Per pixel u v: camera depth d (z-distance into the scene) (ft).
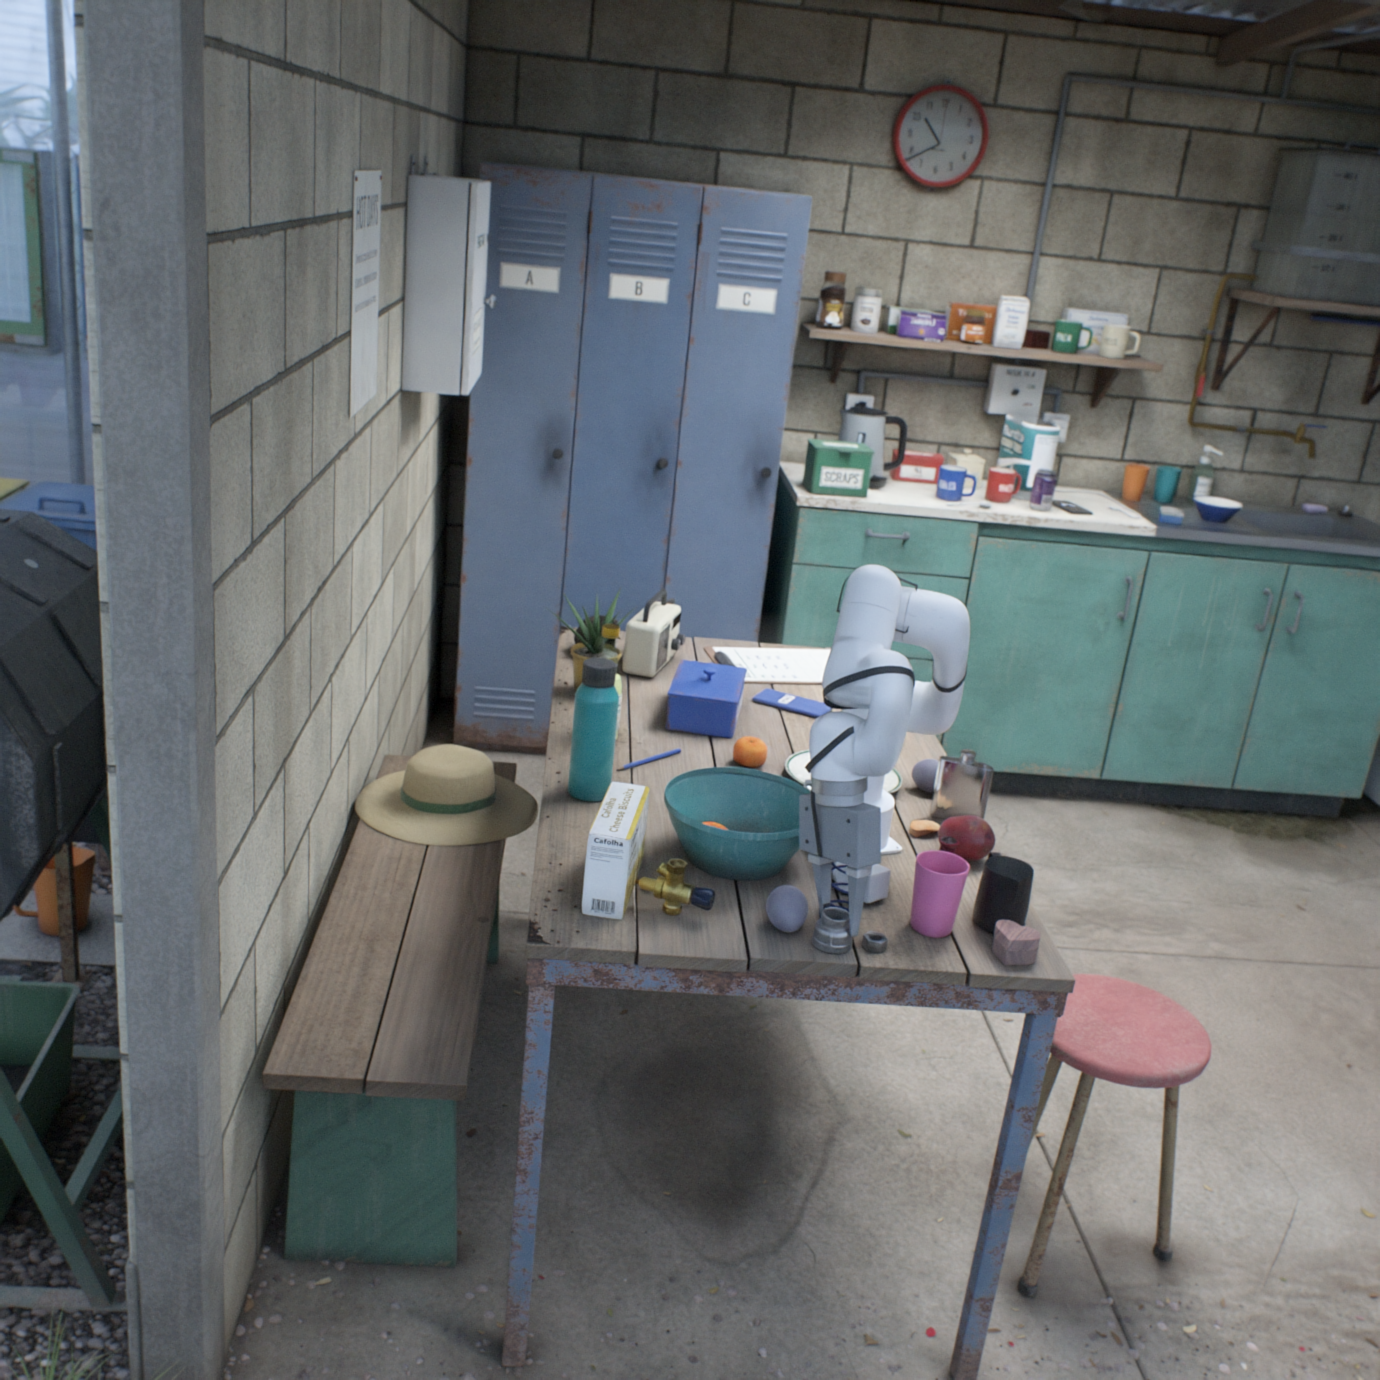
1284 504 15.135
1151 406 14.697
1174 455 14.892
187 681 5.295
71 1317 7.066
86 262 4.776
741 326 12.863
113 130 4.619
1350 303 13.622
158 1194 6.108
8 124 13.845
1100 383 14.416
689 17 13.208
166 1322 6.356
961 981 6.327
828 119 13.576
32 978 9.779
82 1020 9.351
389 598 10.763
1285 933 12.248
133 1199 6.131
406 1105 7.232
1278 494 15.093
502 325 12.764
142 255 4.758
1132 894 12.665
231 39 5.195
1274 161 13.896
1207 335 14.335
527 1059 6.397
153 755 5.393
